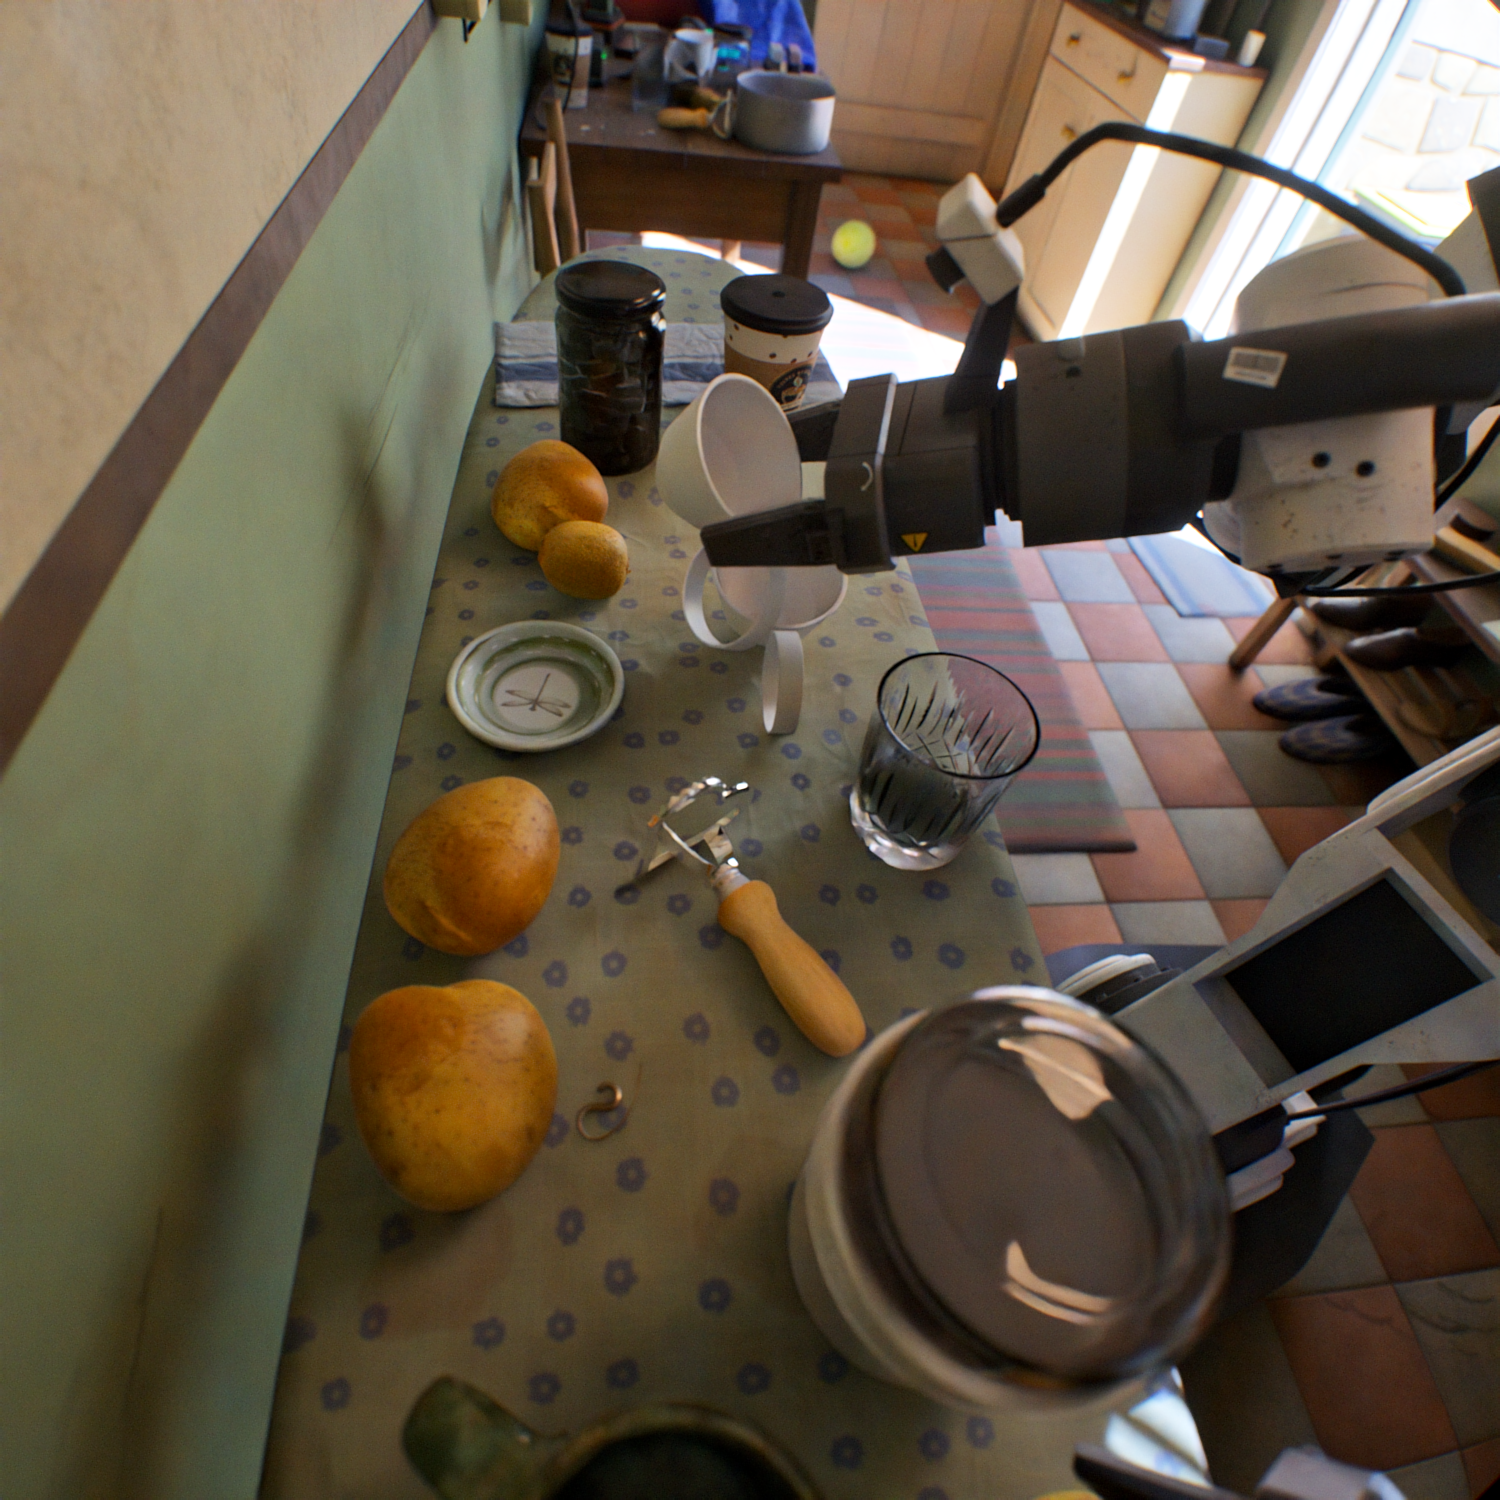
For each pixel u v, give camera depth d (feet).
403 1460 0.883
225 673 1.094
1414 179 8.649
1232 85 6.938
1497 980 1.639
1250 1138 1.975
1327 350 0.900
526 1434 0.832
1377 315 0.896
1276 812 5.386
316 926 1.433
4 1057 0.685
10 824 0.695
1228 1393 3.370
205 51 1.019
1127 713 5.815
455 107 2.647
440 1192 0.920
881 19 11.103
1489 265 1.388
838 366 8.522
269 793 1.237
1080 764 5.441
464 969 1.235
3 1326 0.671
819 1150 0.790
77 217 0.780
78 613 0.785
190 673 1.001
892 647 1.770
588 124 4.579
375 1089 0.951
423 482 2.252
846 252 9.934
